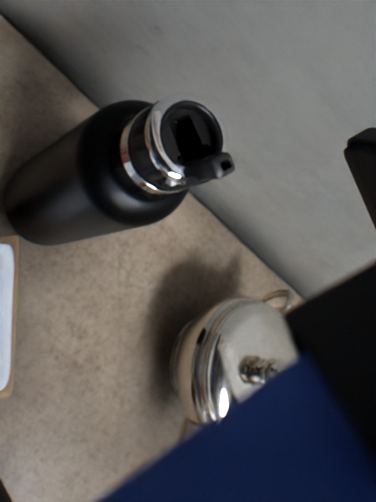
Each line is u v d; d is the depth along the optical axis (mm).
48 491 315
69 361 349
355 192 367
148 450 362
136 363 378
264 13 292
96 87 438
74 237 304
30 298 347
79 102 424
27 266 353
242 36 313
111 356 368
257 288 475
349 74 293
